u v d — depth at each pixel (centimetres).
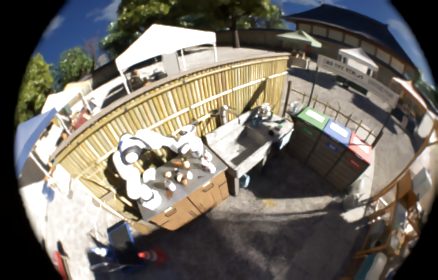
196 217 149.9
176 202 102.3
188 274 105.2
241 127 175.6
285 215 160.1
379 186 142.8
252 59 143.8
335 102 382.1
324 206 156.7
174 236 144.7
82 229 111.4
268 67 170.1
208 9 1125.5
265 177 207.3
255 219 162.0
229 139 170.2
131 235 126.4
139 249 122.9
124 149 56.8
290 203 170.5
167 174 117.5
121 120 86.7
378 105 395.1
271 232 144.5
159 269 105.1
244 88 163.2
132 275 85.6
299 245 124.2
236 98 164.1
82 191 178.1
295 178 199.5
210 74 119.1
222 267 114.5
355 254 78.4
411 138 194.5
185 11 1116.6
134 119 94.8
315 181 189.3
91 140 71.8
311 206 160.9
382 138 233.2
